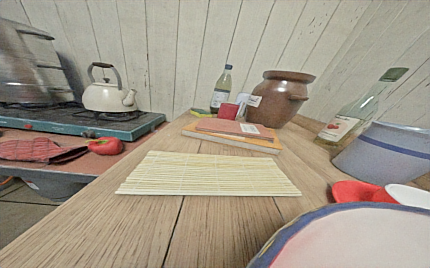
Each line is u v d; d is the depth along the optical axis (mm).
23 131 490
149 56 638
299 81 446
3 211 754
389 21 437
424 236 89
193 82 706
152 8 536
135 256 109
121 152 450
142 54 634
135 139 553
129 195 162
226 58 636
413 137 208
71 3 532
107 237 118
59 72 548
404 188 183
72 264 99
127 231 125
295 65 647
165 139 324
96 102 502
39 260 99
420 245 90
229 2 520
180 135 360
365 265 92
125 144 503
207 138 349
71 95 620
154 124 662
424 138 201
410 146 212
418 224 87
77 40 606
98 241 114
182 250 117
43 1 531
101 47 620
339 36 576
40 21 568
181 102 776
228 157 269
